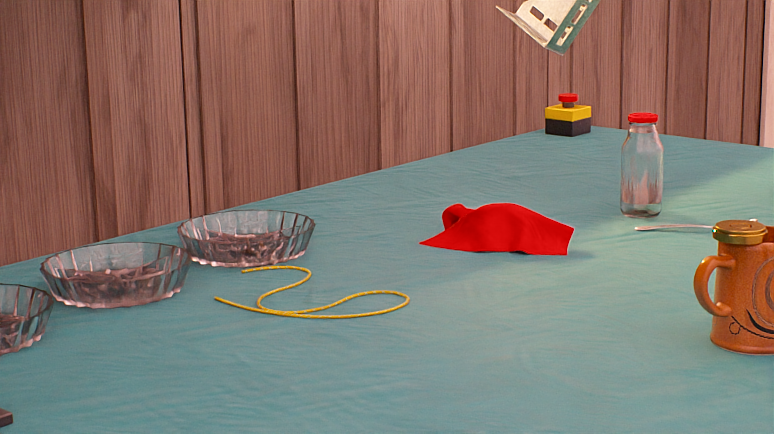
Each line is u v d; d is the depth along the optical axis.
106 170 2.364
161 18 2.423
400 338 1.637
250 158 2.644
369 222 2.179
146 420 1.405
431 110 3.071
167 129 2.469
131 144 2.409
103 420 1.407
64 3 2.257
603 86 3.642
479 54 3.185
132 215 2.433
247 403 1.445
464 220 2.031
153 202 2.467
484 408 1.420
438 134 3.103
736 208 2.223
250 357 1.582
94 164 2.342
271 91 2.665
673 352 1.572
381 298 1.791
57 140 2.283
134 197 2.431
